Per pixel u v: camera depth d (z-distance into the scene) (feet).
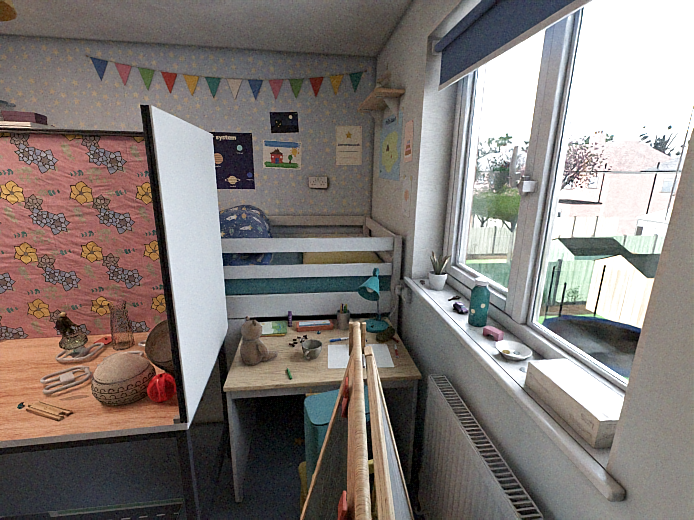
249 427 5.943
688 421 1.660
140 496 5.196
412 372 4.782
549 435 2.467
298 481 5.489
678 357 1.700
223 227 6.246
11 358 4.488
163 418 3.447
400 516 2.006
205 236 4.203
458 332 3.935
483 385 3.573
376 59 8.341
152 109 2.676
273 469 5.703
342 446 2.141
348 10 5.956
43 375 4.131
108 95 7.808
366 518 1.203
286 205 8.944
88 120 7.882
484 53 3.808
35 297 4.887
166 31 6.980
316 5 5.795
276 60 8.068
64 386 3.803
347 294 6.306
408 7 5.815
